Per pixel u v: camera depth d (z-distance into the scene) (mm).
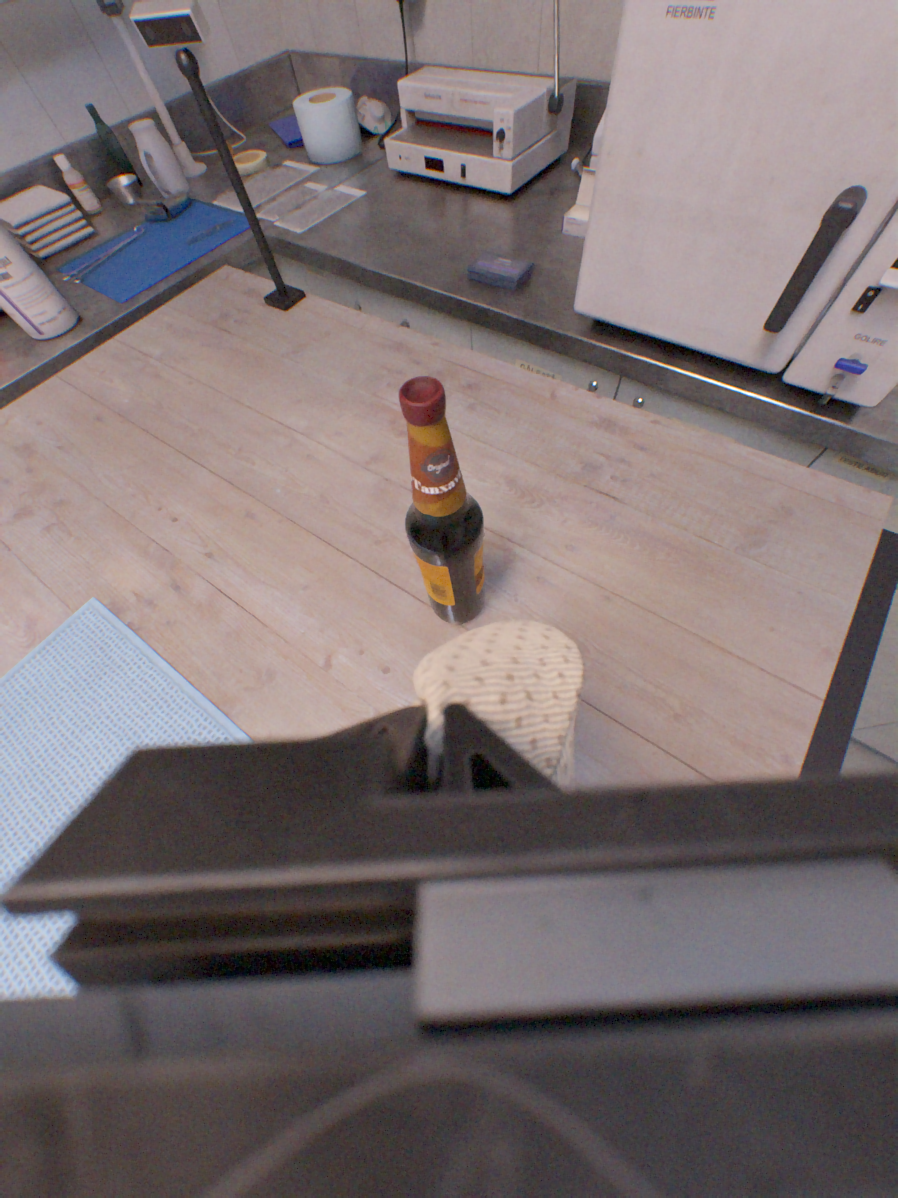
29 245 958
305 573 511
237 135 1266
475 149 903
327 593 495
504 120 815
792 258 463
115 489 607
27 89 957
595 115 961
